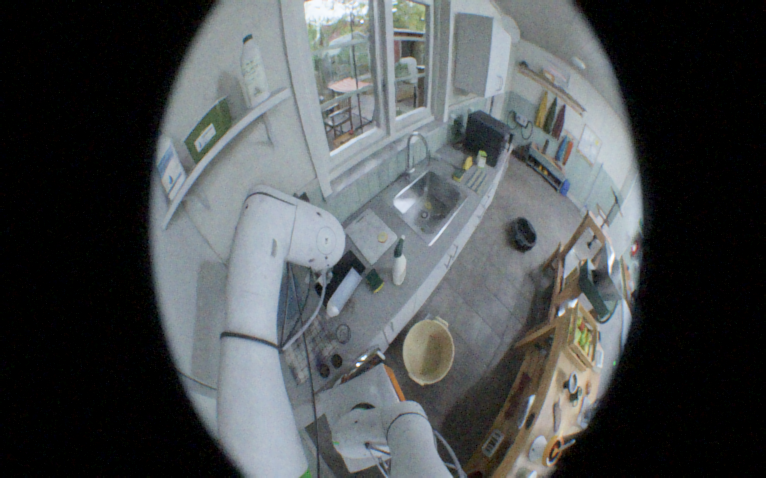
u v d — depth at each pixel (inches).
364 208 45.51
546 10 16.83
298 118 23.60
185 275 7.64
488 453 23.15
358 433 11.57
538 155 106.89
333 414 18.55
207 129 7.96
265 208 8.31
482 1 35.09
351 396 20.72
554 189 104.56
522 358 45.71
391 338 48.81
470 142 59.43
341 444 10.47
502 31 32.74
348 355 25.69
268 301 6.51
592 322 16.30
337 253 12.35
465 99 60.98
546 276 63.81
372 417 13.27
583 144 67.08
